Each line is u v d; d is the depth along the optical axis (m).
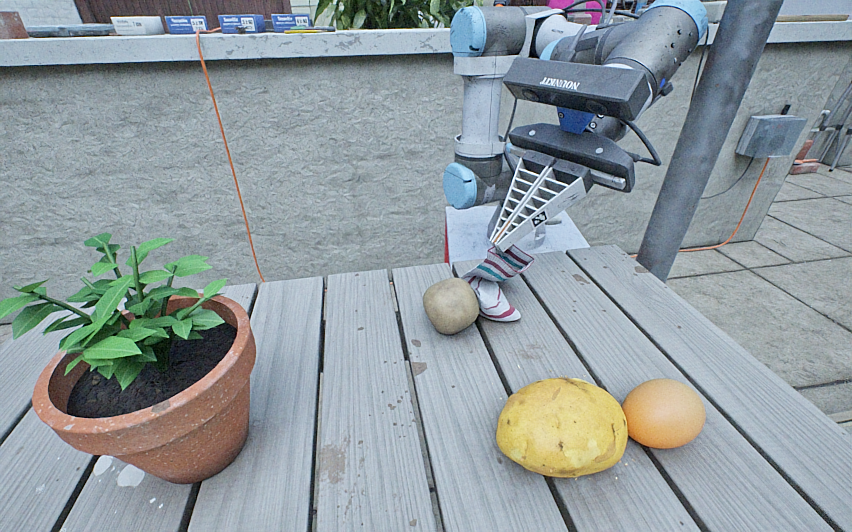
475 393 0.314
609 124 0.357
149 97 1.178
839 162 2.866
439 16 2.456
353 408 0.303
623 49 0.366
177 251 1.465
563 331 0.378
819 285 1.628
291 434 0.285
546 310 0.410
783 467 0.259
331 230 1.526
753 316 1.468
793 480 0.253
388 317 0.396
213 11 4.493
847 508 0.237
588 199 1.658
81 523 0.236
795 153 1.714
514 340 0.365
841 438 0.276
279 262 1.563
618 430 0.238
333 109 1.285
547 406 0.236
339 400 0.310
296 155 1.345
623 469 0.259
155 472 0.230
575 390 0.245
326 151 1.355
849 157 2.857
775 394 0.308
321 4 2.684
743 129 1.603
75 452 0.276
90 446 0.189
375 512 0.239
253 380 0.329
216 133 1.262
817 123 2.871
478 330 0.397
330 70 1.223
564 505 0.243
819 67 1.506
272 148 1.319
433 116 1.354
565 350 0.353
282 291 0.437
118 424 0.182
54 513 0.241
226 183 1.357
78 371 0.229
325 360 0.347
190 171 1.315
